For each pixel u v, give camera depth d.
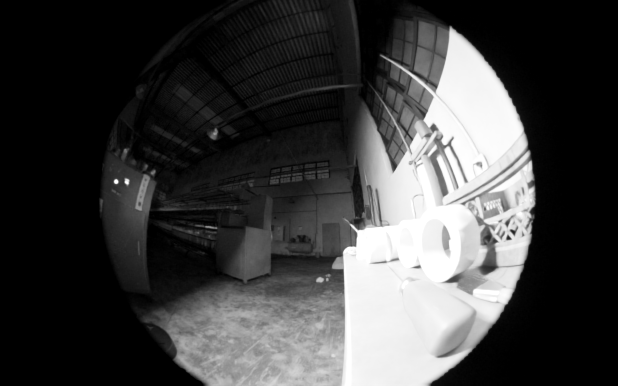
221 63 3.089
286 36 2.693
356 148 3.877
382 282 0.165
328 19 1.603
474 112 0.178
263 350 0.426
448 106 0.335
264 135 10.900
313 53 3.893
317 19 1.792
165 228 3.103
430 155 0.648
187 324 0.313
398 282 0.148
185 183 12.537
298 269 3.456
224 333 0.467
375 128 1.849
